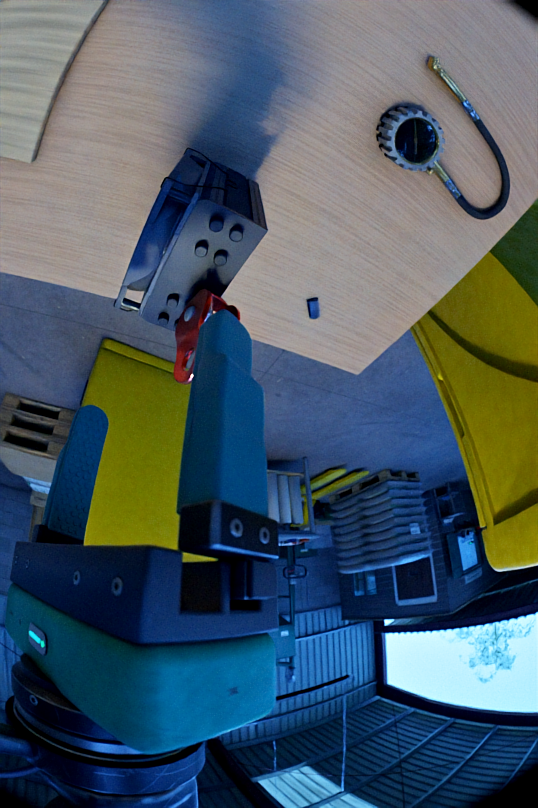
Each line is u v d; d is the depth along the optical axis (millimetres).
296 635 5461
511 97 132
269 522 74
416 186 269
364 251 351
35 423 2069
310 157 254
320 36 138
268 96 199
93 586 54
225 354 91
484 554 4722
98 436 158
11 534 3952
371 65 158
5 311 1345
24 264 326
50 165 226
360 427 2627
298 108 209
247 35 141
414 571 4668
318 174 270
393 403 2314
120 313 1473
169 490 1416
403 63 147
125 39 128
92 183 258
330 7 106
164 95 190
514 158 200
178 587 51
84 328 1533
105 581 52
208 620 53
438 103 177
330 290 406
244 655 54
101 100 180
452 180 252
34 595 72
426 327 928
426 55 131
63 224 292
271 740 3575
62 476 130
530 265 428
